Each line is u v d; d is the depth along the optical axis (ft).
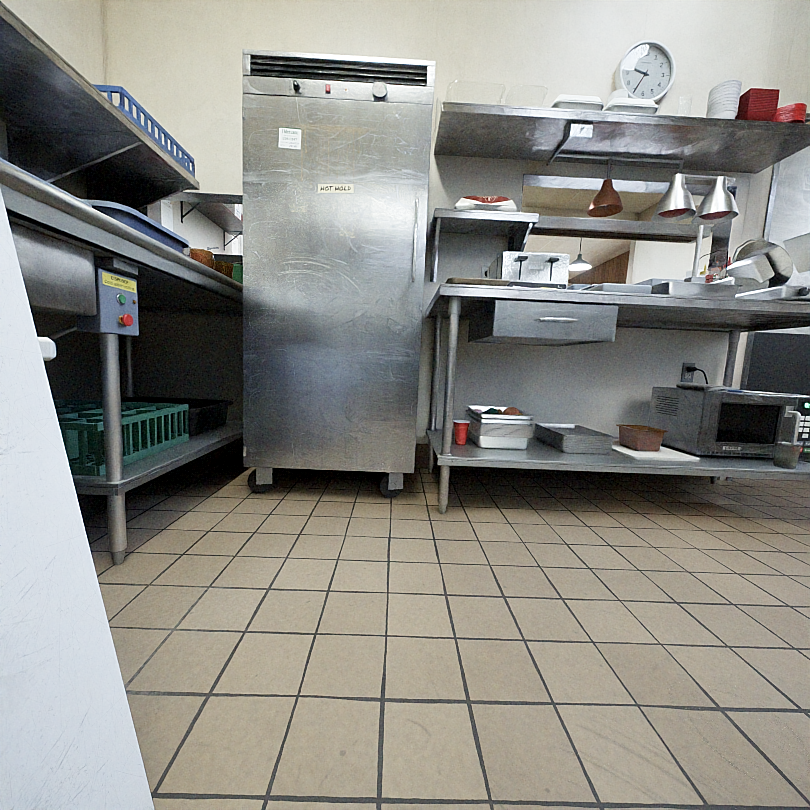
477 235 6.781
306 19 6.328
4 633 1.159
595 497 6.031
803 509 5.920
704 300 4.584
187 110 6.463
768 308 4.608
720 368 7.135
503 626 2.924
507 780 1.834
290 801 1.706
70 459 3.886
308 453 5.195
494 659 2.590
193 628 2.750
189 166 6.037
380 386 5.103
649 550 4.300
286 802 1.701
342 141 4.734
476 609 3.114
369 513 4.980
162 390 7.014
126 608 2.930
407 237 4.882
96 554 3.680
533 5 6.359
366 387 5.101
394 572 3.607
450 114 5.510
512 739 2.038
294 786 1.766
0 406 1.238
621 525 4.970
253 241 4.857
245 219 4.824
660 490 6.554
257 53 4.631
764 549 4.461
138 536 4.075
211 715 2.094
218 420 6.116
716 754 2.008
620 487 6.620
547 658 2.621
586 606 3.221
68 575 1.393
